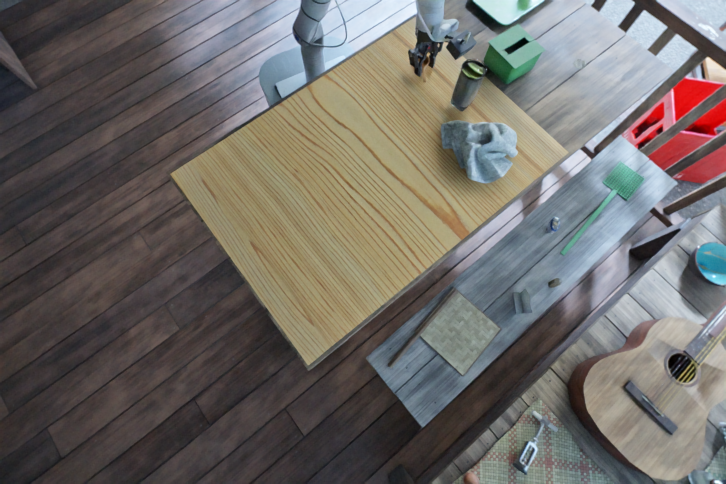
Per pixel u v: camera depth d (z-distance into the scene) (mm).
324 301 1012
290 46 2210
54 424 1593
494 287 1328
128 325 1719
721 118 1901
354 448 1566
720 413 1222
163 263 1808
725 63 1216
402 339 1273
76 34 2237
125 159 1980
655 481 1163
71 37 2230
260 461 1551
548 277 1339
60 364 1667
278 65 1798
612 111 1198
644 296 1339
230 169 1133
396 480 1394
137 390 1634
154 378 1649
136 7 2302
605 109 1201
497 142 1089
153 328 1714
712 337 1200
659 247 1674
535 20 1313
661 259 1386
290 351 1684
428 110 1198
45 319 1727
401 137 1168
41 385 1640
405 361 1252
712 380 1167
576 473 1167
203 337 1703
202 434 1582
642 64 1255
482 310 1303
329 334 986
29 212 1888
